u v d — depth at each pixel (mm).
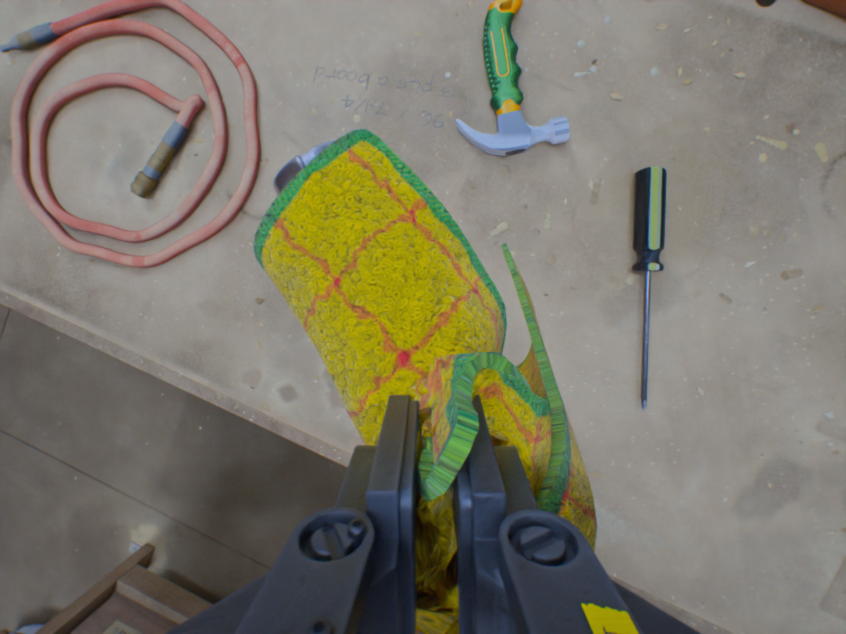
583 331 469
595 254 465
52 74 547
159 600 1327
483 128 477
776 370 445
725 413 453
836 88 430
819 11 430
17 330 1556
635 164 457
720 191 447
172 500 1493
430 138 485
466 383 89
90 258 547
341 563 55
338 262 107
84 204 546
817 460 442
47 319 558
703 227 450
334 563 55
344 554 58
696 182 450
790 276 440
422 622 84
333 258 107
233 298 523
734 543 455
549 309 473
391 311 105
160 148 507
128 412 1506
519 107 453
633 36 454
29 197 541
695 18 445
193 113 508
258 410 523
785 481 447
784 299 442
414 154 488
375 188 109
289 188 109
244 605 55
